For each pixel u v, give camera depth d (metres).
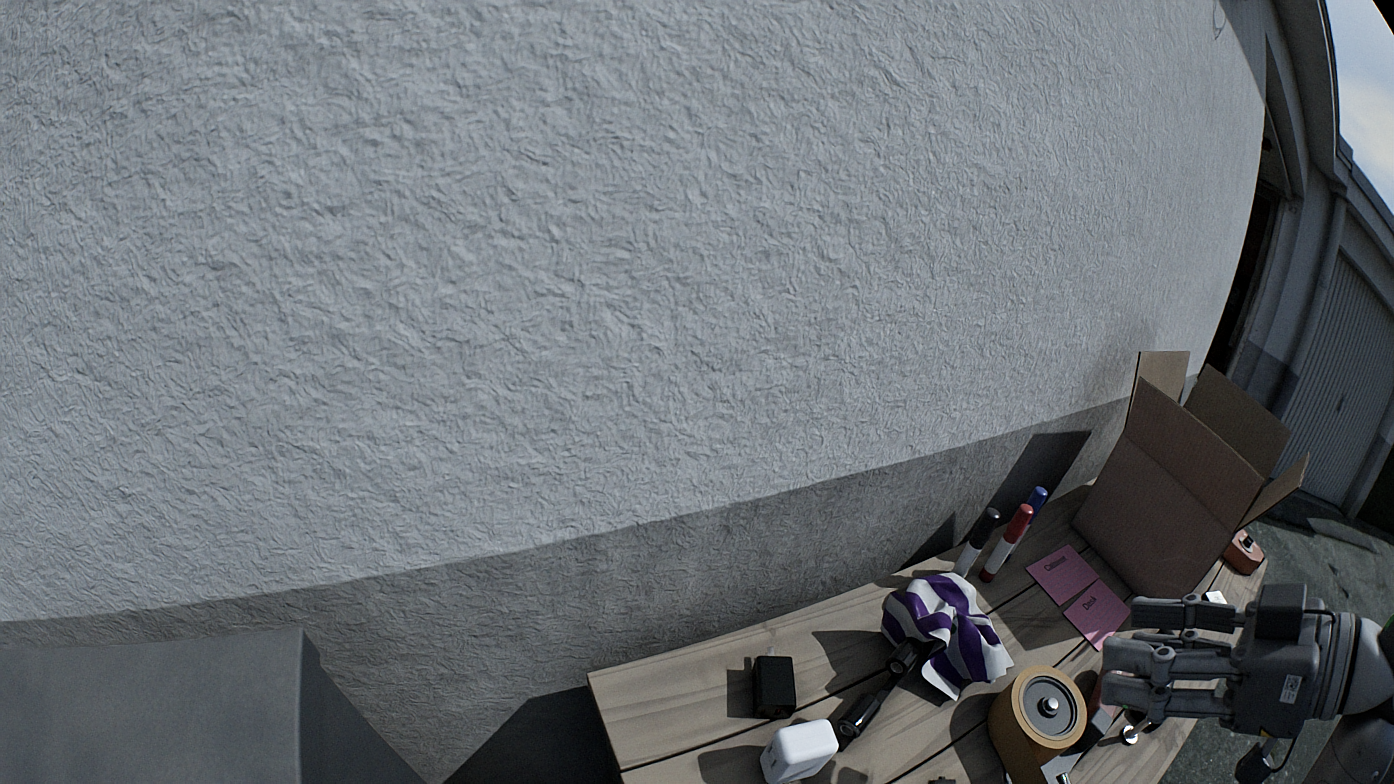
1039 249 0.408
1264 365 1.740
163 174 0.158
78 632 0.261
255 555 0.308
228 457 0.262
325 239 0.222
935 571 0.595
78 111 0.104
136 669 0.185
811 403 0.414
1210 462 0.393
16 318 0.136
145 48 0.110
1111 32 0.269
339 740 0.250
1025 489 0.708
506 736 0.574
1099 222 0.419
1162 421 0.462
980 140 0.315
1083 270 0.455
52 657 0.161
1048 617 0.524
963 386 0.481
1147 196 0.428
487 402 0.314
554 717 0.578
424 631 0.414
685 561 0.476
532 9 0.190
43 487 0.194
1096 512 0.611
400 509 0.335
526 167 0.241
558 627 0.471
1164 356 0.542
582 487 0.381
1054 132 0.329
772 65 0.245
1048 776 0.354
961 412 0.506
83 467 0.209
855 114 0.278
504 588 0.415
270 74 0.159
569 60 0.213
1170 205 0.459
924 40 0.253
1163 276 0.551
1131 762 0.340
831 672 0.483
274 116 0.173
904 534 0.611
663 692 0.464
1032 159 0.340
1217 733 0.885
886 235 0.342
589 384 0.333
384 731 0.489
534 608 0.443
